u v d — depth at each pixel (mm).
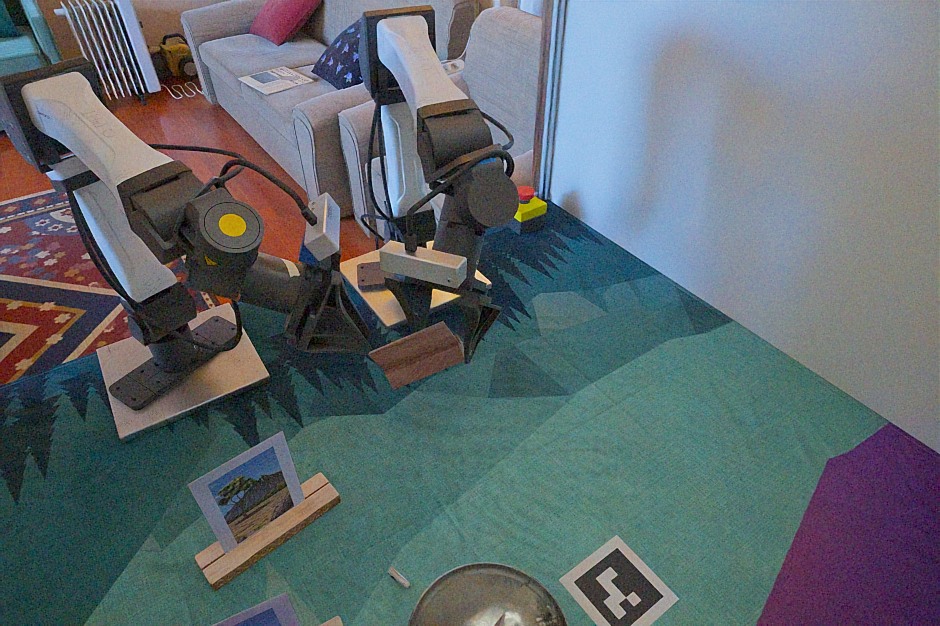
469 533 721
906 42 666
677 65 926
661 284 1094
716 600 658
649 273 1120
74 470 795
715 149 923
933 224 709
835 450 810
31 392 902
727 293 1006
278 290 617
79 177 719
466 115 672
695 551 701
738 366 932
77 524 734
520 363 941
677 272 1085
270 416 863
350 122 2294
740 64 839
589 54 1071
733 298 999
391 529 726
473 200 603
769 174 863
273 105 2751
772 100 819
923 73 663
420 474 786
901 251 750
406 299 690
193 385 891
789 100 799
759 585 670
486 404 877
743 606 653
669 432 835
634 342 976
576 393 892
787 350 947
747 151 879
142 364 912
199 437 835
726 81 866
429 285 652
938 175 686
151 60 3739
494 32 2228
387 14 758
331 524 732
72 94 641
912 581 672
